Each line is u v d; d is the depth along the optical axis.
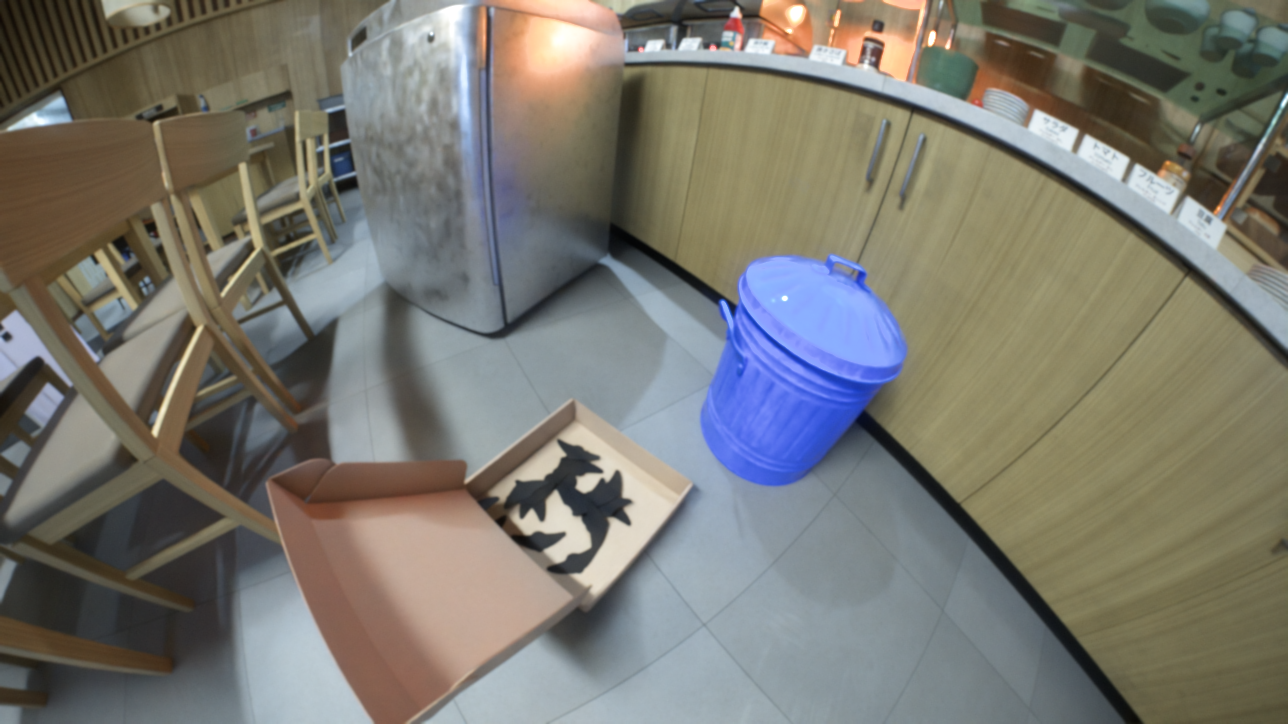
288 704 0.228
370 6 1.515
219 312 0.415
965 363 0.496
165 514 0.341
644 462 0.703
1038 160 0.239
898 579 0.522
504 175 0.709
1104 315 0.212
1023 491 0.394
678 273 1.342
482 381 0.864
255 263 0.586
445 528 0.439
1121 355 0.193
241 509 0.313
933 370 0.570
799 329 0.474
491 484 0.648
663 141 1.018
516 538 0.579
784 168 0.721
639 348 1.014
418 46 0.430
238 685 0.203
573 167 0.912
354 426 0.700
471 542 0.447
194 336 0.331
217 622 0.261
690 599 0.527
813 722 0.331
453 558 0.393
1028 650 0.295
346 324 0.981
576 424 0.796
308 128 0.908
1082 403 0.270
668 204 1.130
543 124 0.721
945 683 0.320
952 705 0.278
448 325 1.017
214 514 0.412
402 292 1.035
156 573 0.241
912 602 0.476
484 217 0.724
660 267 1.401
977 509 0.502
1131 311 0.165
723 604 0.519
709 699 0.386
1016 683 0.251
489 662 0.226
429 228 0.756
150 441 0.169
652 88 0.940
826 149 0.605
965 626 0.400
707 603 0.521
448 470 0.507
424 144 0.594
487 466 0.610
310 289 1.137
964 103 0.300
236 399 0.482
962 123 0.329
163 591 0.197
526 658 0.422
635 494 0.680
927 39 0.538
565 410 0.750
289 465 0.576
